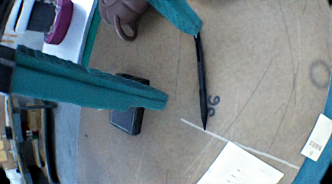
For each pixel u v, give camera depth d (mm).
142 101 93
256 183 169
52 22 403
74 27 414
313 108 137
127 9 203
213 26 206
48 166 2246
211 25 208
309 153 132
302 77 147
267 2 166
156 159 250
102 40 318
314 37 134
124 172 288
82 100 63
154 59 252
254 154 176
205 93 207
